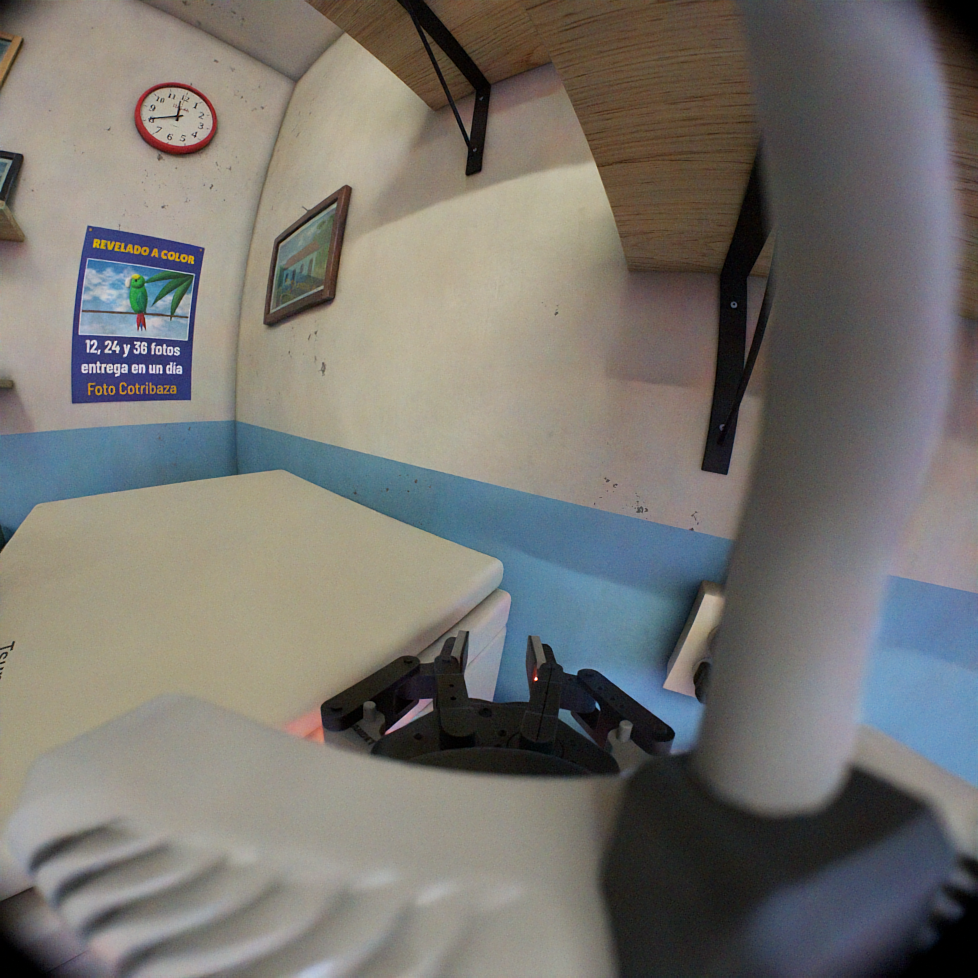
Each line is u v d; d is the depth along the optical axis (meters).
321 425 0.562
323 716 0.087
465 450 0.380
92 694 0.066
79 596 0.112
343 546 0.262
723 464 0.226
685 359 0.235
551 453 0.319
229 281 0.767
